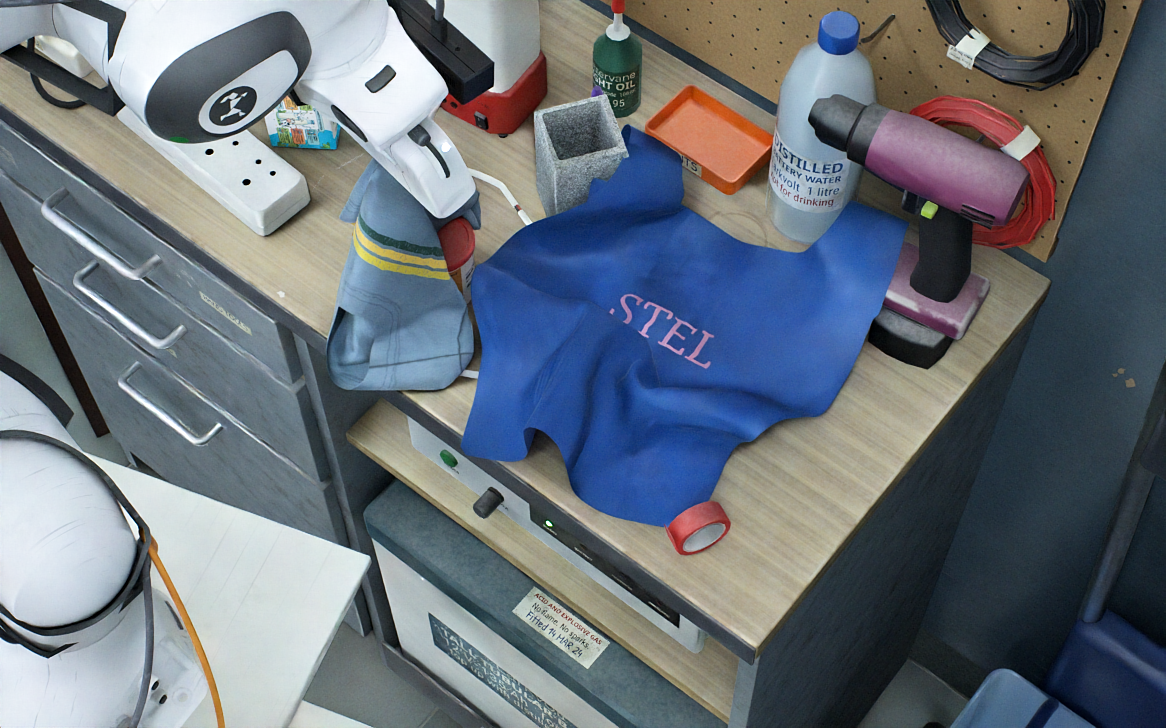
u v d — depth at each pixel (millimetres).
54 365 2482
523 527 1670
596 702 1750
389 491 1854
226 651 1515
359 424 1748
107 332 1949
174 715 1474
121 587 1204
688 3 1571
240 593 1544
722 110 1612
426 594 1893
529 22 1537
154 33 1034
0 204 1975
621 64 1563
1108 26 1263
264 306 1537
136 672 1417
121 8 1046
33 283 2102
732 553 1384
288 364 1614
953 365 1479
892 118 1328
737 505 1407
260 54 1046
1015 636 2017
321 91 1135
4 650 1400
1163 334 1481
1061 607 1904
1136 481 1506
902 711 2204
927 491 1614
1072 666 1760
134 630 1406
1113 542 1589
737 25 1546
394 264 1383
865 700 2115
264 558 1563
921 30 1395
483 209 1568
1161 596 1760
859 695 2040
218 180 1541
